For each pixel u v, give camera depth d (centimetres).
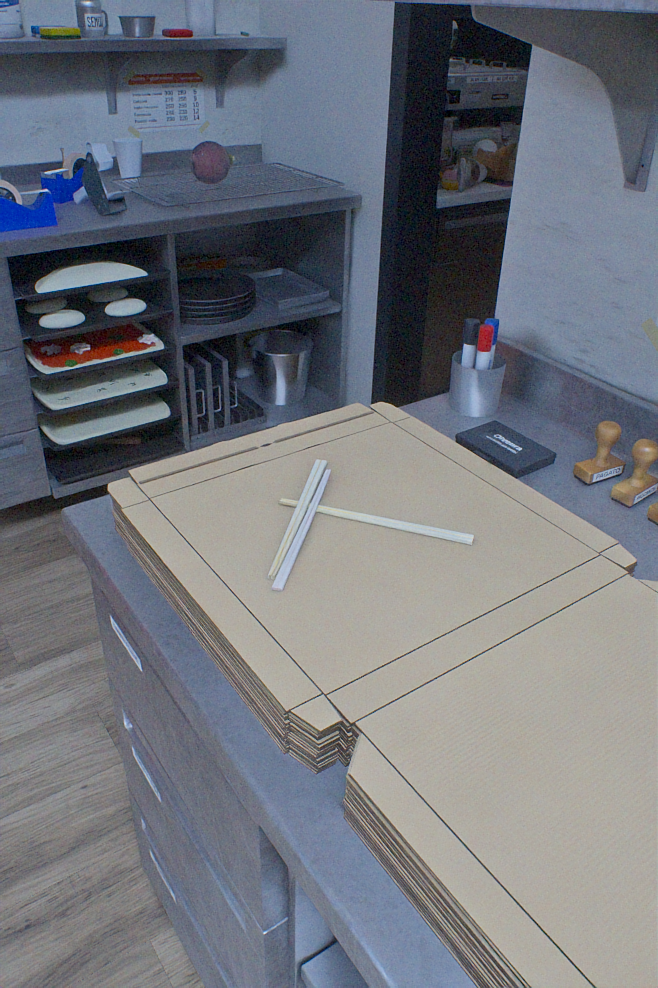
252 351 264.6
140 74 244.7
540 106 103.0
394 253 234.2
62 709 179.9
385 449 92.8
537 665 63.3
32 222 193.6
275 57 256.2
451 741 56.7
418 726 57.8
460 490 85.5
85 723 176.7
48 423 229.0
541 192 106.9
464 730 57.5
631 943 44.5
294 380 268.7
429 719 58.4
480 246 255.7
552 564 74.7
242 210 216.2
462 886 47.3
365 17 215.6
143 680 88.6
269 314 248.0
